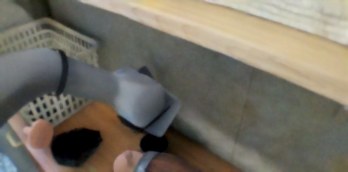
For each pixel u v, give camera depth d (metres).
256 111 0.492
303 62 0.144
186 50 0.541
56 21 0.935
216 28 0.178
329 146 0.414
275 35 0.171
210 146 0.655
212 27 0.179
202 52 0.513
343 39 0.161
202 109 0.602
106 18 0.687
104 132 0.708
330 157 0.423
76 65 0.245
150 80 0.336
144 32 0.605
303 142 0.449
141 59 0.670
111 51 0.756
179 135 0.703
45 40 0.926
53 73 0.218
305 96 0.403
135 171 0.479
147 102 0.328
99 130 0.713
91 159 0.632
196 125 0.650
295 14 0.177
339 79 0.133
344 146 0.393
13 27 0.836
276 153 0.509
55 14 0.911
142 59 0.667
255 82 0.460
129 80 0.315
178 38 0.539
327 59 0.147
